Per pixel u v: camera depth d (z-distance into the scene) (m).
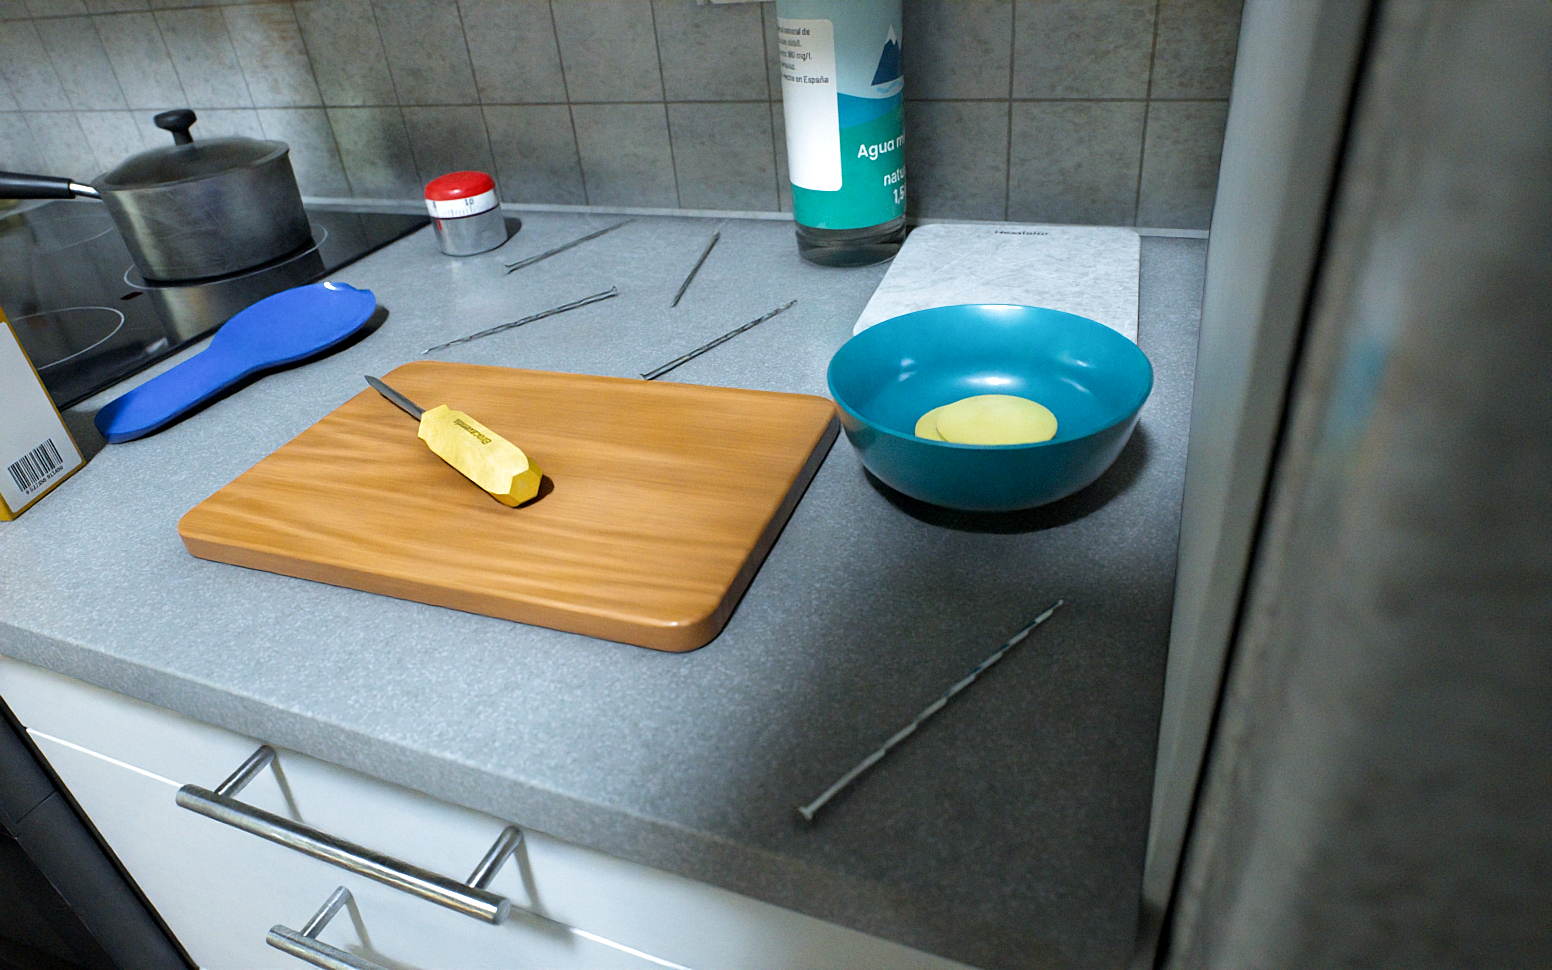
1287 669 0.153
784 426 0.514
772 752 0.349
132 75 1.074
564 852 0.449
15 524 0.534
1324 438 0.151
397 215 0.970
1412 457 0.116
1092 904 0.287
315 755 0.404
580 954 0.502
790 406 0.532
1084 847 0.304
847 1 0.639
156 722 0.556
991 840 0.309
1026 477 0.406
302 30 0.954
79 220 1.078
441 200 0.831
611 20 0.827
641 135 0.875
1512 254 0.099
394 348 0.696
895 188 0.723
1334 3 0.157
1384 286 0.122
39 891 0.714
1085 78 0.711
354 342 0.713
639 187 0.904
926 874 0.301
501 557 0.436
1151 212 0.743
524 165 0.939
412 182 1.003
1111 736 0.340
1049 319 0.503
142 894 0.778
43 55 1.111
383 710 0.384
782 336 0.652
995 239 0.721
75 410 0.656
